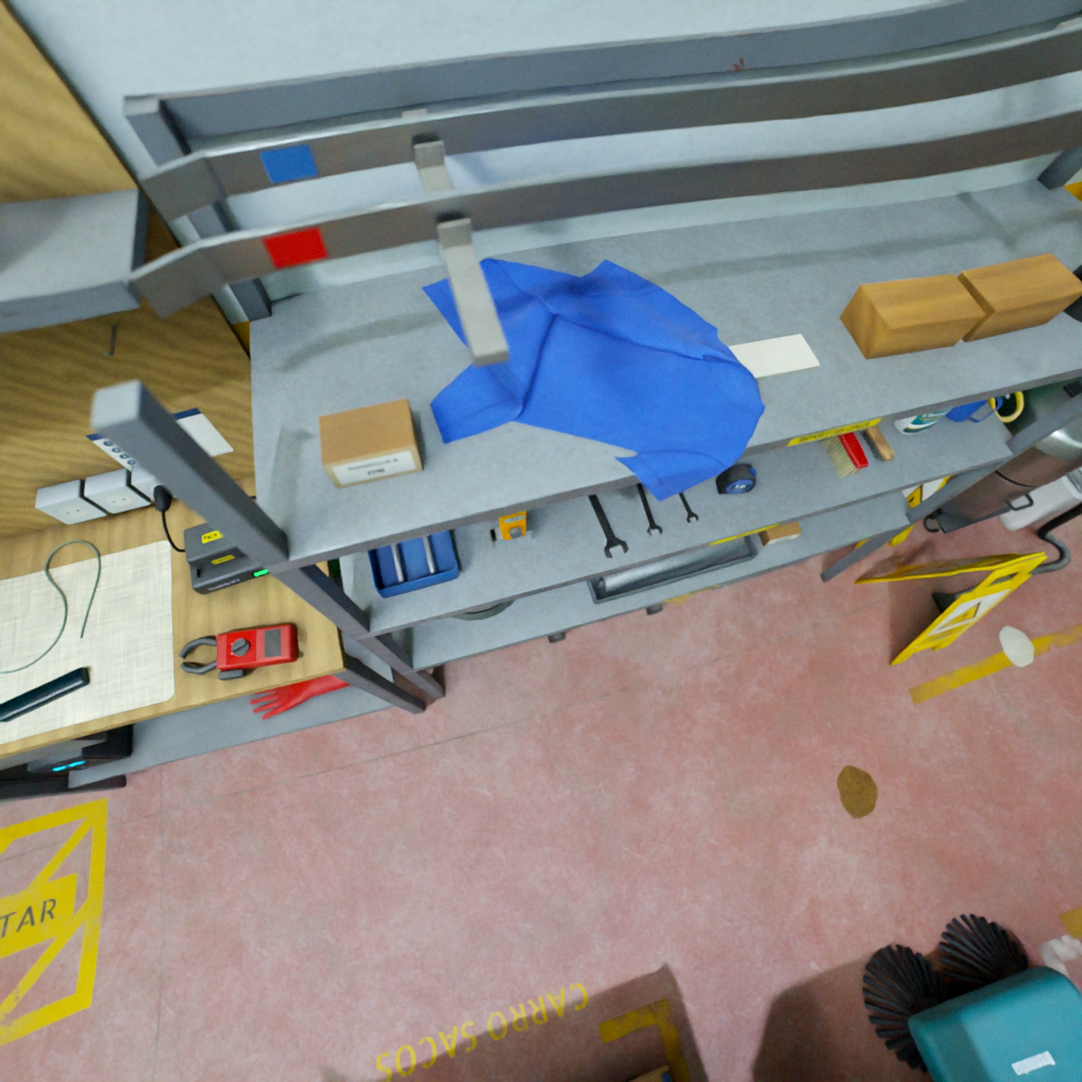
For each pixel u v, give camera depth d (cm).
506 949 152.9
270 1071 139.4
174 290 44.3
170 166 47.5
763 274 84.5
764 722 182.8
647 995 148.8
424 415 70.9
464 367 74.3
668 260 84.8
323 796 168.9
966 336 79.8
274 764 172.1
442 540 103.4
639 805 171.2
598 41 59.8
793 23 63.6
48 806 163.6
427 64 56.1
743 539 146.0
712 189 52.7
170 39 49.8
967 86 64.4
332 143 51.0
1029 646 194.6
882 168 55.3
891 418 75.5
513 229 81.2
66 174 55.4
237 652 95.6
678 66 63.1
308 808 167.1
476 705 183.0
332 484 66.4
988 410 121.9
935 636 177.8
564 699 184.7
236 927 152.3
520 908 157.7
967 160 57.5
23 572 104.1
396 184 69.2
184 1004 144.6
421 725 179.6
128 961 148.2
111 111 53.2
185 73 52.1
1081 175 103.4
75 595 102.4
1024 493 181.5
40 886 155.0
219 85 53.7
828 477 112.2
